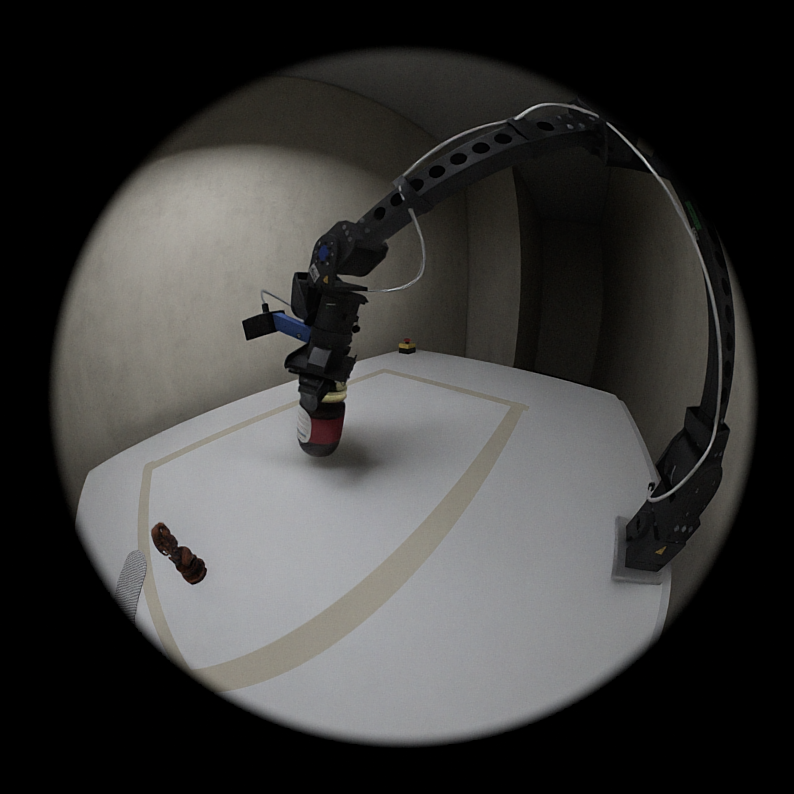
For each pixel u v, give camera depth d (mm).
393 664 92
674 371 430
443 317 1724
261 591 148
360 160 705
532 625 110
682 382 358
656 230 317
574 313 2587
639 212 413
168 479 263
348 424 519
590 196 1102
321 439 333
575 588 133
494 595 161
